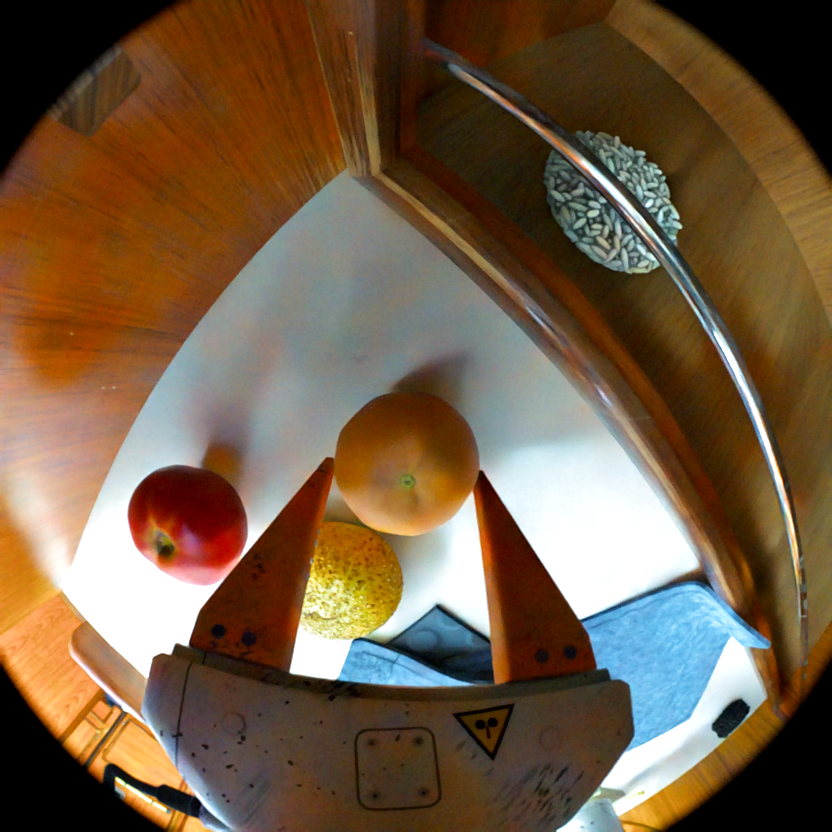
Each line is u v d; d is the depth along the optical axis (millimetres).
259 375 170
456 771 52
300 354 170
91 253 71
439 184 120
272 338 168
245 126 84
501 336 172
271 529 113
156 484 127
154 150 63
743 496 179
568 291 127
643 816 246
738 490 178
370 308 168
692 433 170
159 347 145
